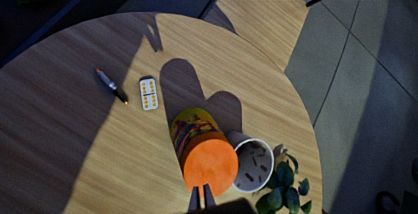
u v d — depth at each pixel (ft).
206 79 1.080
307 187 0.837
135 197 0.786
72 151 0.777
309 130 1.148
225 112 1.047
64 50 0.909
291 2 2.588
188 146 0.631
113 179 0.787
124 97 0.904
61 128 0.794
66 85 0.861
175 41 1.101
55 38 0.912
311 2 2.555
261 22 2.350
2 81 0.776
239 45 1.204
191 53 1.105
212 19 2.182
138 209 0.772
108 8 2.870
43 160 0.729
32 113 0.776
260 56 1.220
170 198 0.825
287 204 0.789
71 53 0.915
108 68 0.949
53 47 0.896
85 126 0.829
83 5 2.111
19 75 0.807
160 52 1.057
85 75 0.904
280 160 1.035
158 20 1.111
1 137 0.706
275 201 0.824
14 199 0.648
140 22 1.077
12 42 1.724
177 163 0.891
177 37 1.112
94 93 0.890
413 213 2.752
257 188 0.726
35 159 0.721
